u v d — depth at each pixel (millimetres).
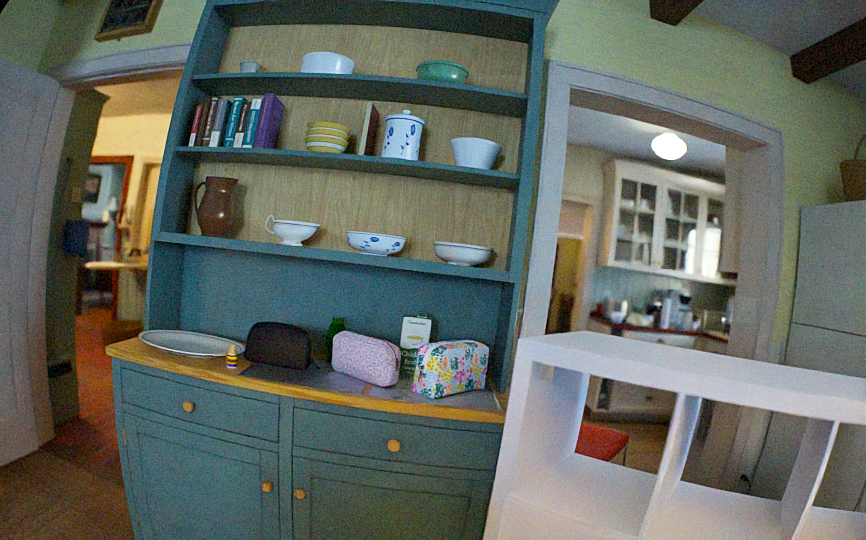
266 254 1620
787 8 1290
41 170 1639
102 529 1322
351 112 1603
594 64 1647
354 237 1453
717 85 1665
